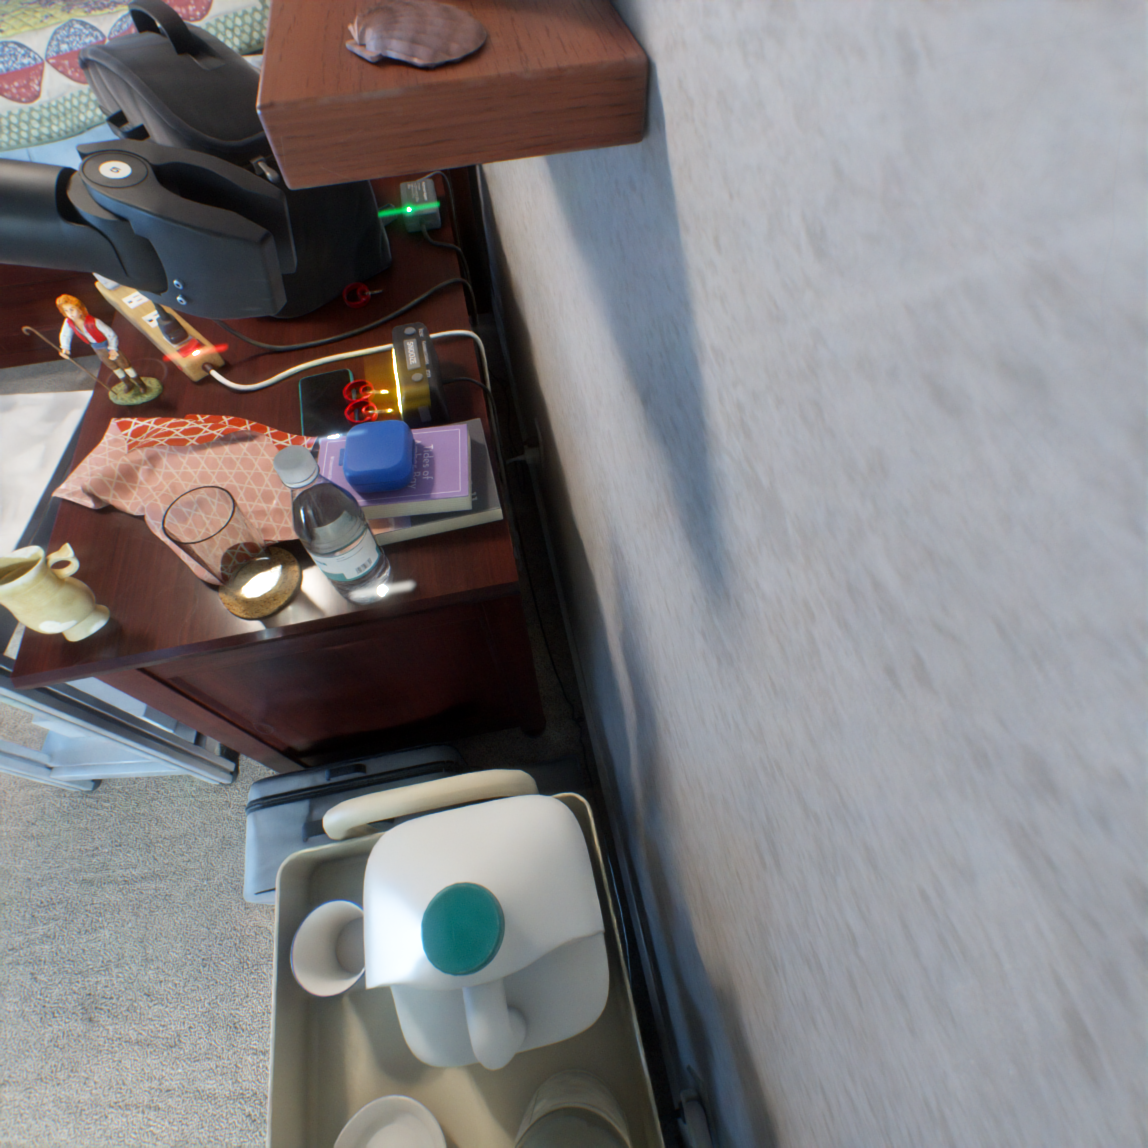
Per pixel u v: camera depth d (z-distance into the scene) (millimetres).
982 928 155
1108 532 103
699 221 247
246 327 910
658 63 258
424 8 267
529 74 256
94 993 1083
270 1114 423
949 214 123
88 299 1750
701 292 260
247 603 657
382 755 1022
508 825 387
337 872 565
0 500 822
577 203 470
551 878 368
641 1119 470
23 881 1181
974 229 118
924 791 169
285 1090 447
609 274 413
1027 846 135
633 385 407
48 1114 997
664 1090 992
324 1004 513
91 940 1126
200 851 1199
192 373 834
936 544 145
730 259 226
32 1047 1045
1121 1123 122
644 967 1041
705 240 245
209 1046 1039
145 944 1120
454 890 322
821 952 266
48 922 1143
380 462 649
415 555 690
